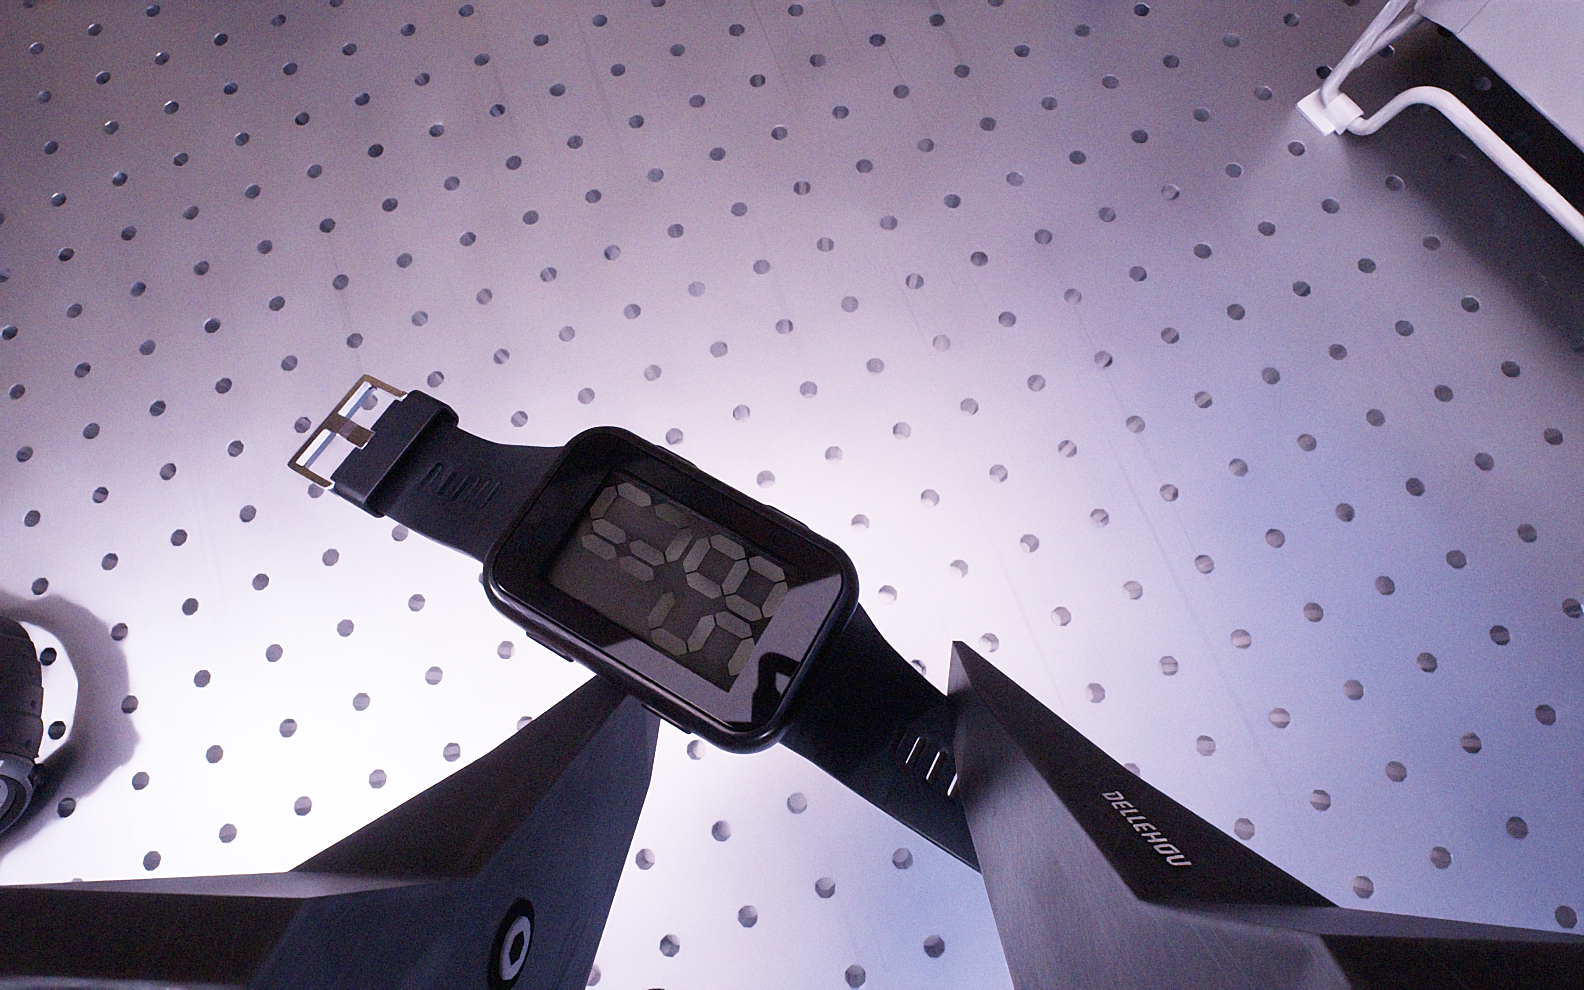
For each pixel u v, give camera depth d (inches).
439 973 2.56
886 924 9.55
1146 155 11.80
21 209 12.55
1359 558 10.28
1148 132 11.89
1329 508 10.45
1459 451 10.54
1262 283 11.24
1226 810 9.66
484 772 3.36
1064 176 11.79
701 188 12.04
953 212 11.74
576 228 11.98
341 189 12.35
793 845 9.80
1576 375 10.71
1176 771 9.79
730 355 11.38
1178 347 11.07
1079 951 3.11
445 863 2.80
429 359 11.59
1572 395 10.65
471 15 13.01
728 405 11.20
